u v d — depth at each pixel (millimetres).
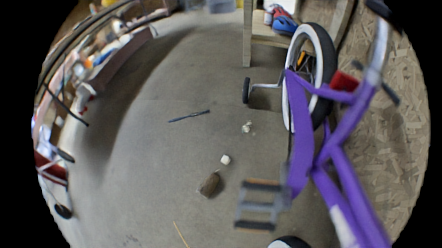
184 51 830
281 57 735
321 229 297
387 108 163
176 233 331
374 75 66
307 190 384
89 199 332
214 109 559
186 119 544
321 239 273
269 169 434
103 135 535
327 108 214
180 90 627
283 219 346
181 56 796
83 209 278
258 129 506
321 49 180
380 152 188
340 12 223
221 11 1340
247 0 330
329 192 140
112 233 270
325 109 216
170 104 589
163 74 713
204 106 569
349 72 362
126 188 402
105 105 661
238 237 328
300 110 229
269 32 582
